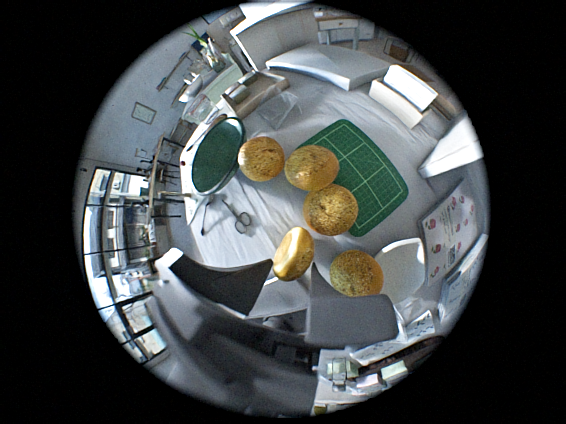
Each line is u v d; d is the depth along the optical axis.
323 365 0.109
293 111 0.166
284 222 0.168
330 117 0.141
